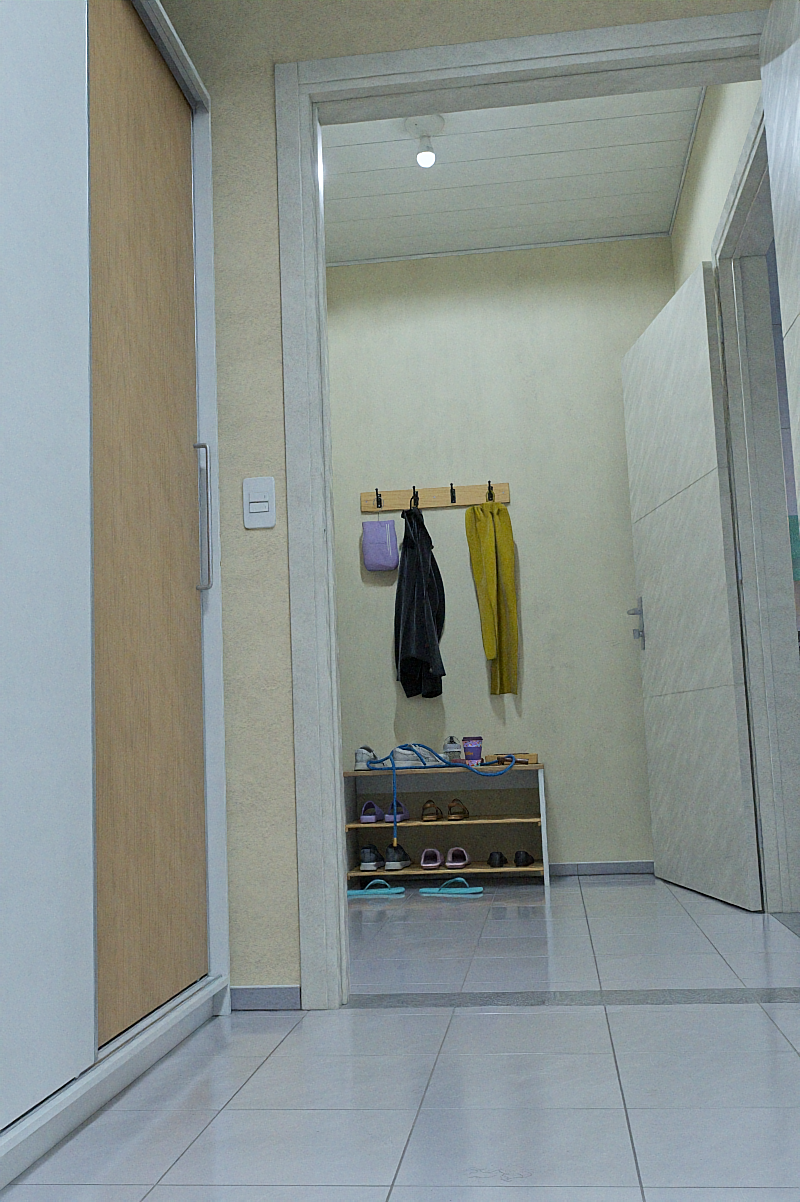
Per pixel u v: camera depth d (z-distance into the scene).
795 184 2.372
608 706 4.829
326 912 2.542
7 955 1.538
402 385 5.099
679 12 2.682
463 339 5.089
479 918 3.716
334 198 4.590
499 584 4.892
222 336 2.729
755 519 3.719
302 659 2.607
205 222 2.720
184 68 2.570
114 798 2.024
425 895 4.332
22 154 1.723
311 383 2.687
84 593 1.864
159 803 2.253
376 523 4.947
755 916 3.530
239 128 2.785
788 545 3.707
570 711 4.846
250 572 2.655
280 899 2.560
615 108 4.016
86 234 1.959
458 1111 1.785
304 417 2.672
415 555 4.864
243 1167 1.583
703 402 3.870
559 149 4.280
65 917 1.724
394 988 2.704
